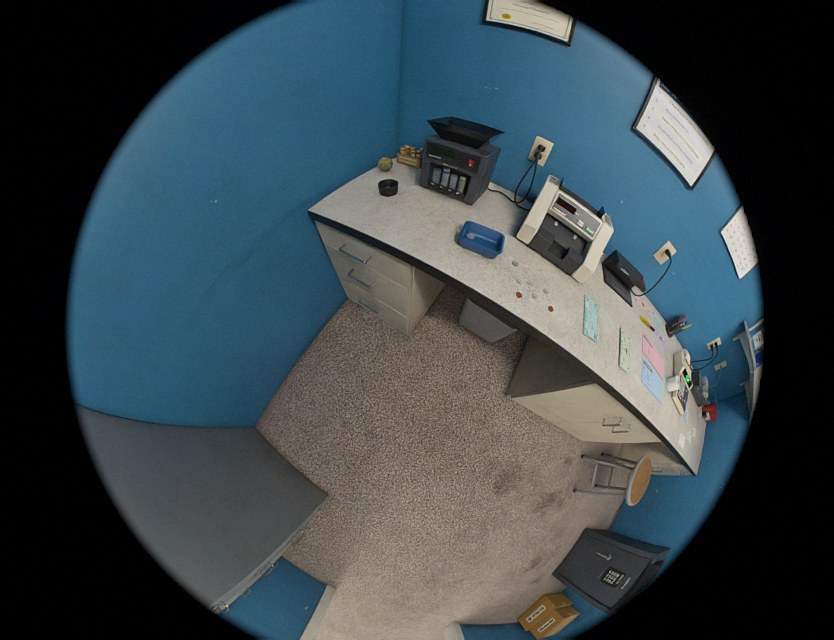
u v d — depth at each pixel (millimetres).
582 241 494
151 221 150
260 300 669
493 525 800
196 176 207
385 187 623
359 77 330
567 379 626
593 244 447
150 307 234
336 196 626
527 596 428
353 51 209
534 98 311
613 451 941
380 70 344
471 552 717
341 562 642
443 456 983
